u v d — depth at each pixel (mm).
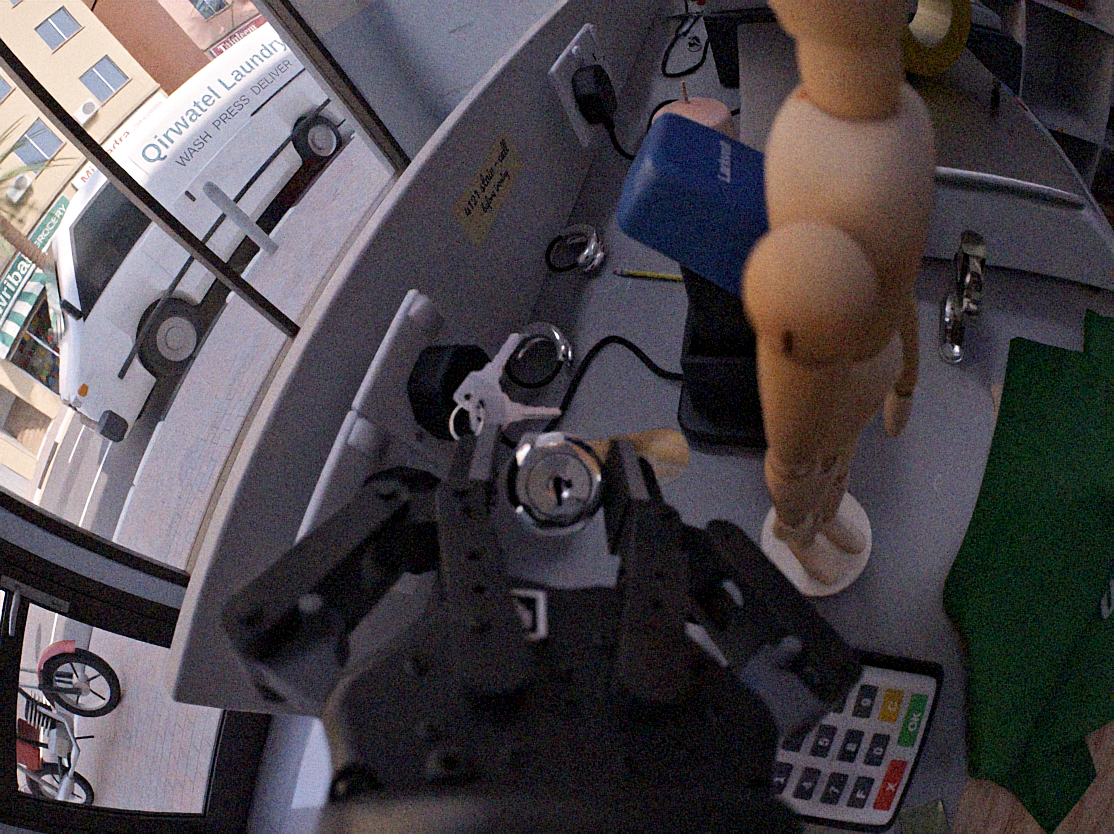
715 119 313
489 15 1349
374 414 222
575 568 292
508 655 71
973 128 193
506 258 369
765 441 263
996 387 217
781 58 305
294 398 218
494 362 176
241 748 1245
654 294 367
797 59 297
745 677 93
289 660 75
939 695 155
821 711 81
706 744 66
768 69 302
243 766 1237
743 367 237
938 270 269
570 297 403
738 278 178
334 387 240
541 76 382
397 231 265
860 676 78
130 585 971
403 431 241
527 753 63
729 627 109
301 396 222
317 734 1295
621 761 62
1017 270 235
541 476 143
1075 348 191
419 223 280
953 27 183
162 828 860
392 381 231
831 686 78
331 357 236
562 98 359
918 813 137
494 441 148
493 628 75
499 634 74
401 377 236
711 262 177
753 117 275
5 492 648
